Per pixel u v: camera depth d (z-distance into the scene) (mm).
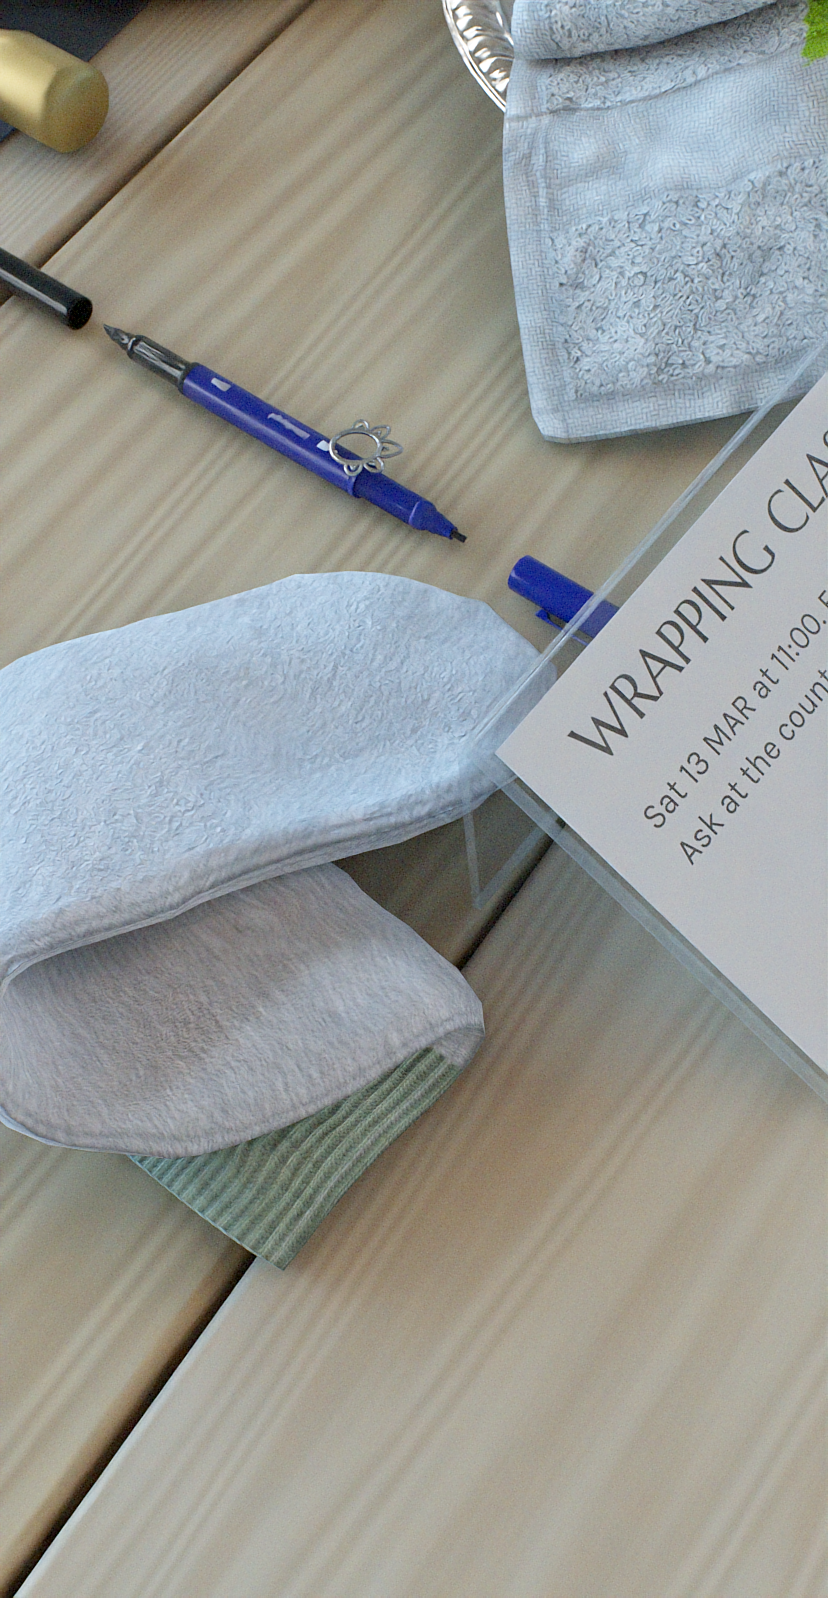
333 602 415
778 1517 324
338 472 441
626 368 444
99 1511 331
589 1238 350
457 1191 357
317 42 531
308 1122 355
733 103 443
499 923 386
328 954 363
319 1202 351
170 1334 347
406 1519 327
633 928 383
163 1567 326
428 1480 330
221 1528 328
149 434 460
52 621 432
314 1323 346
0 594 437
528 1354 340
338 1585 322
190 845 363
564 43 459
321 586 420
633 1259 348
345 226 492
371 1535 326
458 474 447
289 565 436
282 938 366
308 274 484
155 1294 351
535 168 455
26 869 359
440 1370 340
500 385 461
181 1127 345
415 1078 361
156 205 501
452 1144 362
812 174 434
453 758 388
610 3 450
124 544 443
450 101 515
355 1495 330
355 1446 334
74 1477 336
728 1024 371
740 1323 341
